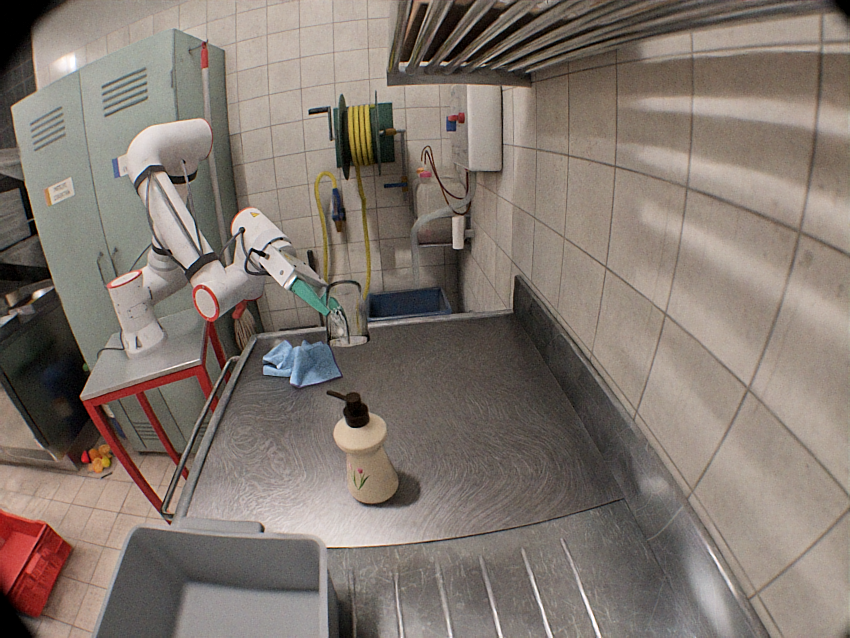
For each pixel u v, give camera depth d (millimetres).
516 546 427
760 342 250
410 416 655
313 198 1595
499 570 398
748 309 263
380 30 1254
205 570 328
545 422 627
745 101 209
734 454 280
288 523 452
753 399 259
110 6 846
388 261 1800
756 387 255
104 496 1273
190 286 1195
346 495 504
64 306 1093
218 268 651
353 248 1742
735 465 276
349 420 432
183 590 320
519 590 370
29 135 716
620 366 513
